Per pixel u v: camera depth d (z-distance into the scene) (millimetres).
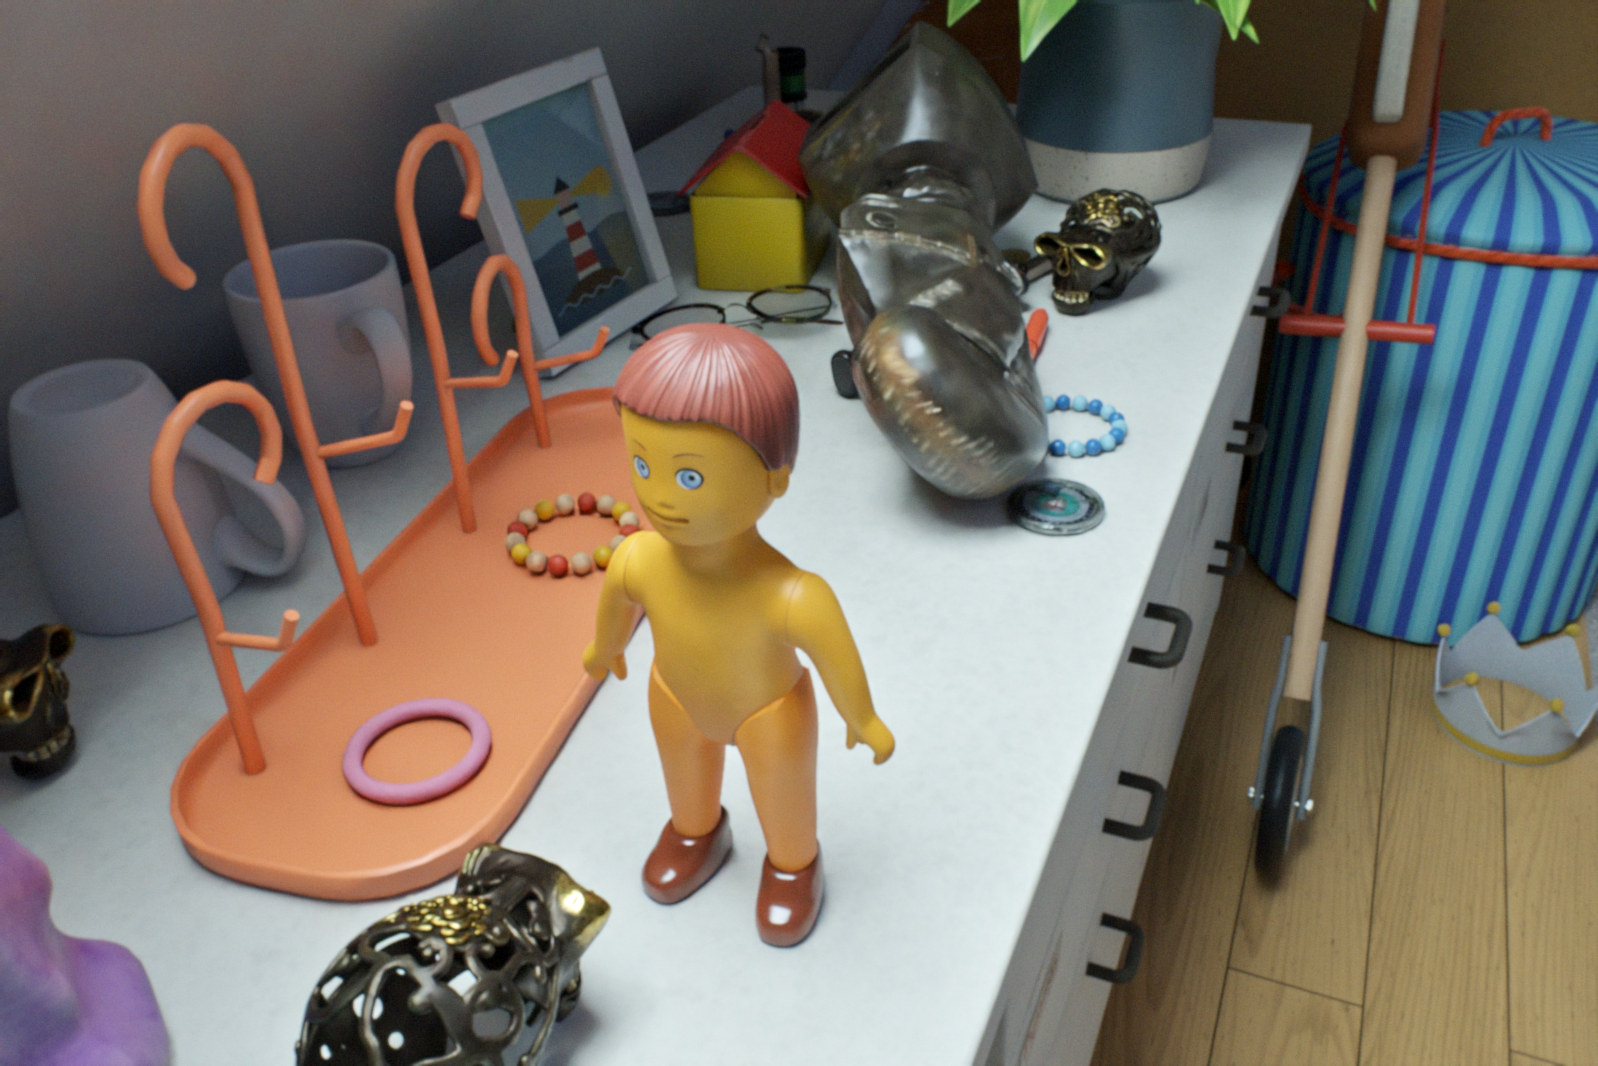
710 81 1333
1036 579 578
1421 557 1408
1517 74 1533
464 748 494
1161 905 1175
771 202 832
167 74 564
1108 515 620
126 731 515
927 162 744
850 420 711
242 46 596
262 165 691
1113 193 810
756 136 836
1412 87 1158
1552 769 1299
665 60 1152
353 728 506
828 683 365
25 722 472
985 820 456
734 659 367
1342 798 1277
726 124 1216
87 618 564
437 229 983
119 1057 357
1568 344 1252
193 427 558
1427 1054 1038
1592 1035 1046
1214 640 1495
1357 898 1173
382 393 632
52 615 584
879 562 594
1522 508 1352
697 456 326
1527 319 1244
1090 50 919
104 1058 354
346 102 718
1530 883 1179
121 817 474
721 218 845
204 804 473
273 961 416
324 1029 353
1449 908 1159
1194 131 959
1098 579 576
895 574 585
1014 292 652
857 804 465
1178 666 1017
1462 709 1316
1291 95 1643
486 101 717
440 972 330
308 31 633
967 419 560
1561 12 1484
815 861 419
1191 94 942
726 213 842
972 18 1748
